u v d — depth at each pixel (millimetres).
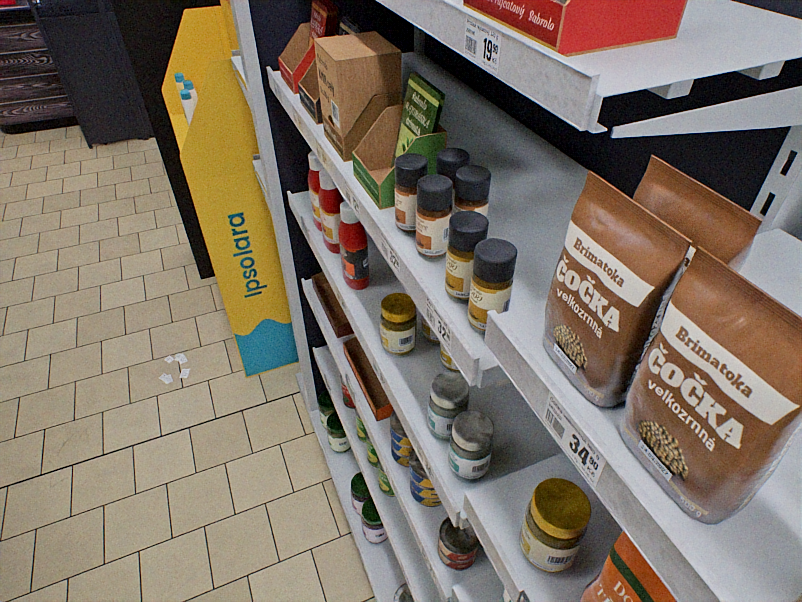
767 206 657
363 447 1586
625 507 392
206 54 2102
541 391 461
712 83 670
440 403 834
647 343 397
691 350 336
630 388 397
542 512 601
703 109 476
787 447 317
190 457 2096
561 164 930
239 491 1988
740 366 312
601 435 428
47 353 2512
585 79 423
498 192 863
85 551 1836
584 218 410
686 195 402
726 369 319
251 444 2136
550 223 796
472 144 990
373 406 1274
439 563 1044
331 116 941
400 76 889
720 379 323
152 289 2847
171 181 2526
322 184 1189
